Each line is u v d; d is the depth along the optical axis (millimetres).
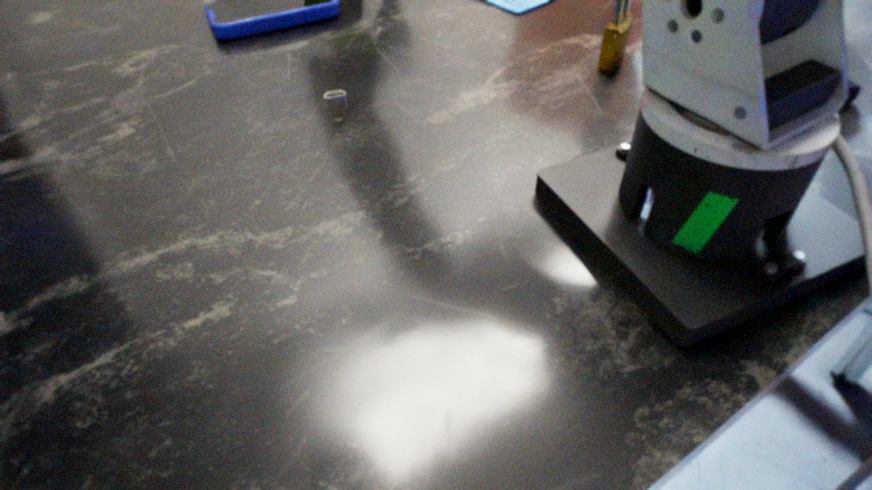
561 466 242
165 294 319
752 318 296
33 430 260
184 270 332
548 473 240
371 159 407
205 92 484
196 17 602
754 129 253
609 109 447
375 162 404
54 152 425
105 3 640
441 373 277
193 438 255
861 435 1094
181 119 453
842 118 430
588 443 249
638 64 500
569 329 294
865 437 1090
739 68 248
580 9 590
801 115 273
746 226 288
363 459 247
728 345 284
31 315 310
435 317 302
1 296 321
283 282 323
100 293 320
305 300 313
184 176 398
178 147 424
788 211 295
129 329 301
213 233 354
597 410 260
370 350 288
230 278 326
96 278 329
